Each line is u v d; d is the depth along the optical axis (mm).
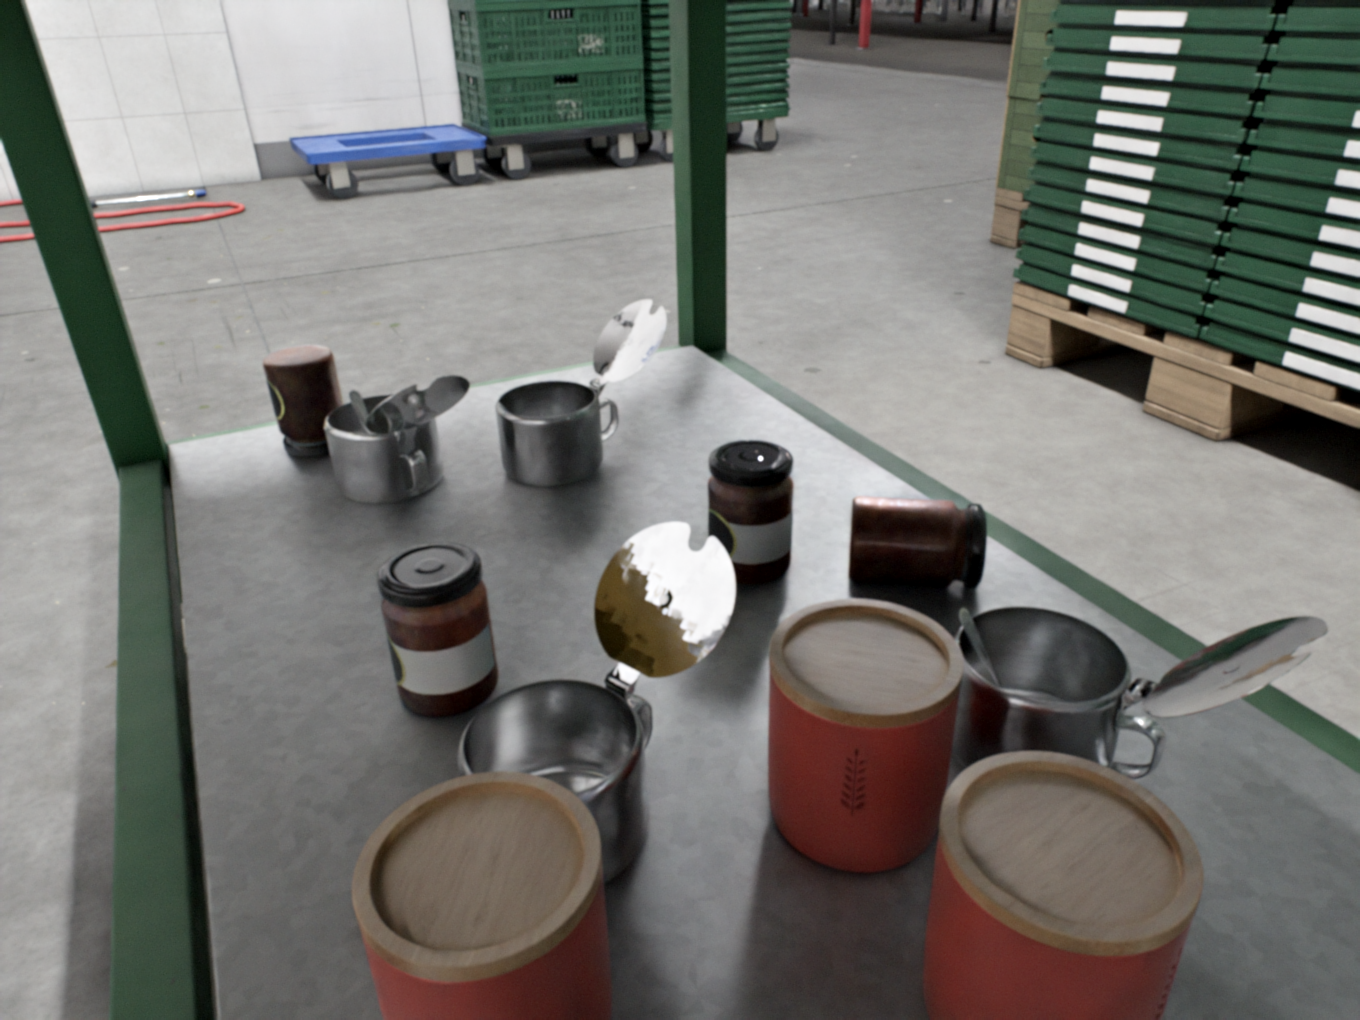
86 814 940
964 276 2416
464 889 401
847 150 4030
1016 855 409
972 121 4600
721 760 614
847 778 502
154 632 779
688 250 1242
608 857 523
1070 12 1626
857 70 6786
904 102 5263
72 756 1011
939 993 438
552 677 690
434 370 1952
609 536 859
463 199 3391
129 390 1020
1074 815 427
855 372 1880
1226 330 1506
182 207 3330
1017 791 440
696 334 1286
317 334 2165
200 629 754
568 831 426
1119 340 1686
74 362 2043
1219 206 1472
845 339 2044
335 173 3392
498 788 448
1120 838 416
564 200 3335
